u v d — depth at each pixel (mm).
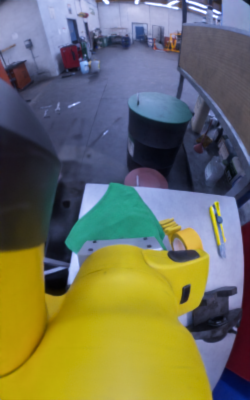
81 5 2511
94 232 360
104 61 3856
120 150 1659
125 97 2249
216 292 250
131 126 1012
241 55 201
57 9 1633
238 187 523
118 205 383
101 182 1495
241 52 188
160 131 863
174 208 386
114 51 5130
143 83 2558
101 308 58
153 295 71
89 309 59
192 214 373
